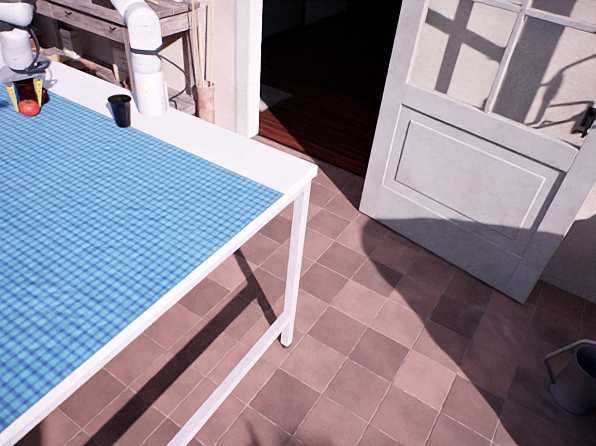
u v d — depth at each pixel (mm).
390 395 1776
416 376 1851
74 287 935
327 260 2324
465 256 2289
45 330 851
